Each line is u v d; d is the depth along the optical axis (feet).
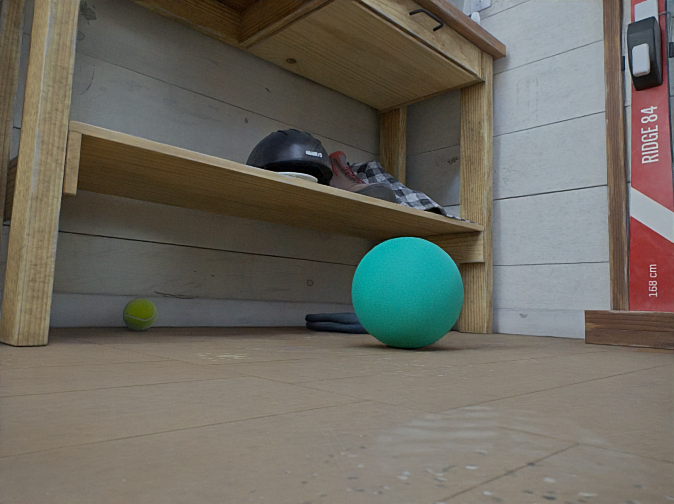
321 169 3.819
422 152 5.806
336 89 5.210
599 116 4.468
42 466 0.642
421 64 4.615
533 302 4.717
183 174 3.024
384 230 4.949
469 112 5.056
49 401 1.038
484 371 1.806
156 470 0.641
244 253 4.589
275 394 1.207
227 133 4.537
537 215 4.775
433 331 2.537
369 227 4.794
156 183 3.282
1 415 0.904
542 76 4.879
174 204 3.980
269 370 1.634
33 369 1.476
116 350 2.095
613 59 4.338
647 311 3.480
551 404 1.199
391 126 5.767
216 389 1.248
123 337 2.806
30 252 2.149
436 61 4.549
